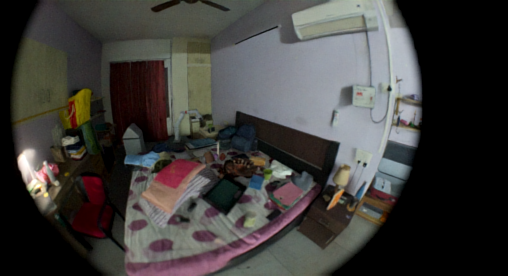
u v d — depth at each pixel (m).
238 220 0.814
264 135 1.941
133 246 0.457
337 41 0.865
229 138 2.409
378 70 0.532
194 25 2.661
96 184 0.806
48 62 0.597
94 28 1.726
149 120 3.360
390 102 0.444
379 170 0.675
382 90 0.507
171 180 1.039
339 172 0.769
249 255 0.591
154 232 0.637
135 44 3.035
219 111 3.575
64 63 0.895
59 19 0.762
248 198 1.070
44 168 0.478
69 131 1.067
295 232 0.844
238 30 2.425
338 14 0.653
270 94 1.881
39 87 0.499
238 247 0.555
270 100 1.891
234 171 1.323
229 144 2.218
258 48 1.996
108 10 1.365
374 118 0.600
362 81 0.700
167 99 3.637
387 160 0.601
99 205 0.728
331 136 1.033
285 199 0.910
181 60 3.475
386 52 0.421
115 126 2.827
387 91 0.461
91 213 0.588
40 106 0.516
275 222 0.732
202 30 2.993
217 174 1.500
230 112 3.036
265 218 0.797
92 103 2.236
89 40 1.869
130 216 0.732
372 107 0.579
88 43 1.852
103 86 2.806
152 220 0.729
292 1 1.214
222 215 0.881
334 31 0.808
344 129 0.896
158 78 3.320
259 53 1.993
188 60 3.555
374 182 0.639
